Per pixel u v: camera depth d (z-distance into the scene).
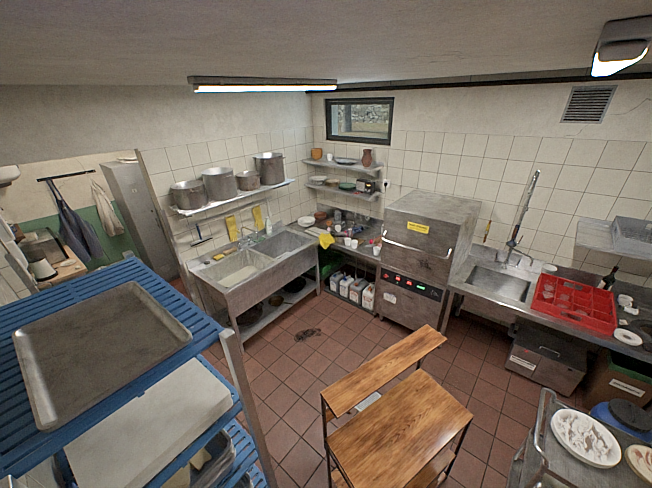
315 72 1.509
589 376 2.517
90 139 2.047
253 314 3.295
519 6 0.421
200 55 0.783
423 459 1.439
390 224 2.707
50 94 1.830
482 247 2.954
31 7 0.354
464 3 0.396
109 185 3.686
